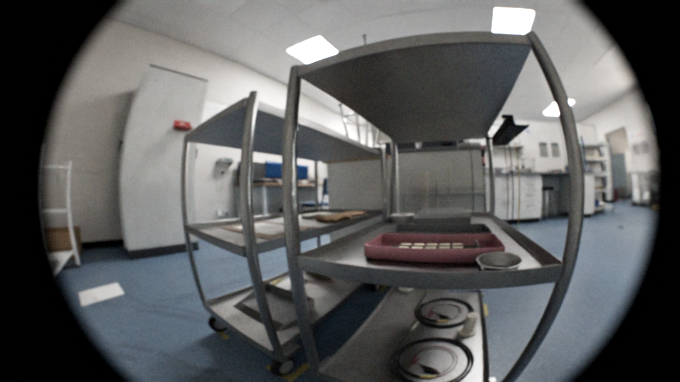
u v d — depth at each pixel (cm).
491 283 18.0
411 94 39.0
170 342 34.8
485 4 113.4
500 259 23.1
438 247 35.8
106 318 25.5
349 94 40.0
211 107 230.7
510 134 46.1
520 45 14.9
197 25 134.9
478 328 40.9
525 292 67.5
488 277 18.3
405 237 41.9
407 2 144.8
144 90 98.8
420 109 47.4
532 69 212.4
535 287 67.9
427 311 58.7
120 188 91.4
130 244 94.0
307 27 198.5
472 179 93.2
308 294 77.8
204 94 163.7
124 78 99.3
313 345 31.1
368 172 125.5
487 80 27.7
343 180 132.8
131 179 101.2
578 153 12.8
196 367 28.6
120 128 113.1
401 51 23.6
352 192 130.1
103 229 94.8
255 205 315.2
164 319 46.6
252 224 36.5
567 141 14.0
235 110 38.5
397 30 206.3
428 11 155.4
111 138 104.3
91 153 82.7
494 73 24.6
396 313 60.5
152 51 119.2
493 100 35.5
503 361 30.1
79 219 68.3
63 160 51.3
